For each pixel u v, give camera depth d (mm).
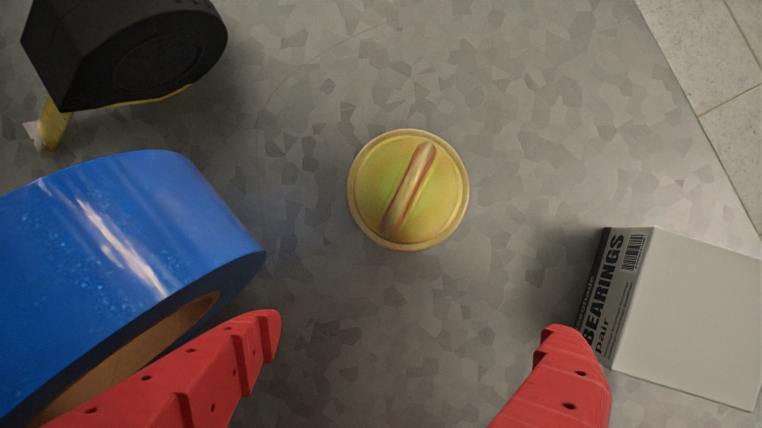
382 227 200
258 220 249
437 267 245
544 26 245
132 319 130
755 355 190
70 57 189
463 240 245
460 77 246
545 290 243
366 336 246
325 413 246
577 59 244
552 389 75
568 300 242
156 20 190
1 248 125
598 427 68
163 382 79
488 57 246
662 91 243
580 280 242
